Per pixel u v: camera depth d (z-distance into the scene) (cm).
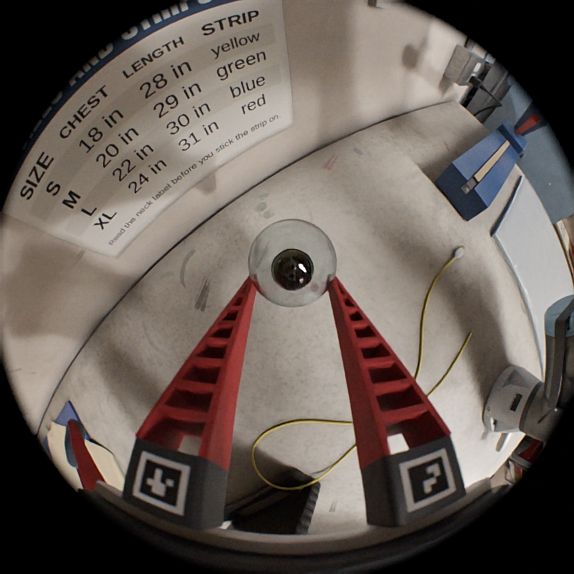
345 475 21.2
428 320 24.5
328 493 20.6
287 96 17.1
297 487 19.5
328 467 21.6
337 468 21.5
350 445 22.2
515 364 21.8
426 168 28.3
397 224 26.8
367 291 25.5
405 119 30.5
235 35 7.8
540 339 20.6
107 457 20.8
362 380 6.1
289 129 22.6
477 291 24.6
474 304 24.4
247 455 22.4
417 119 30.6
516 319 23.3
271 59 11.7
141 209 18.3
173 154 15.7
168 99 10.4
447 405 22.1
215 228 27.7
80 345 25.4
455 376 22.8
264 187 28.4
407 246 26.2
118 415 23.4
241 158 22.6
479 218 26.5
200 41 7.0
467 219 25.6
